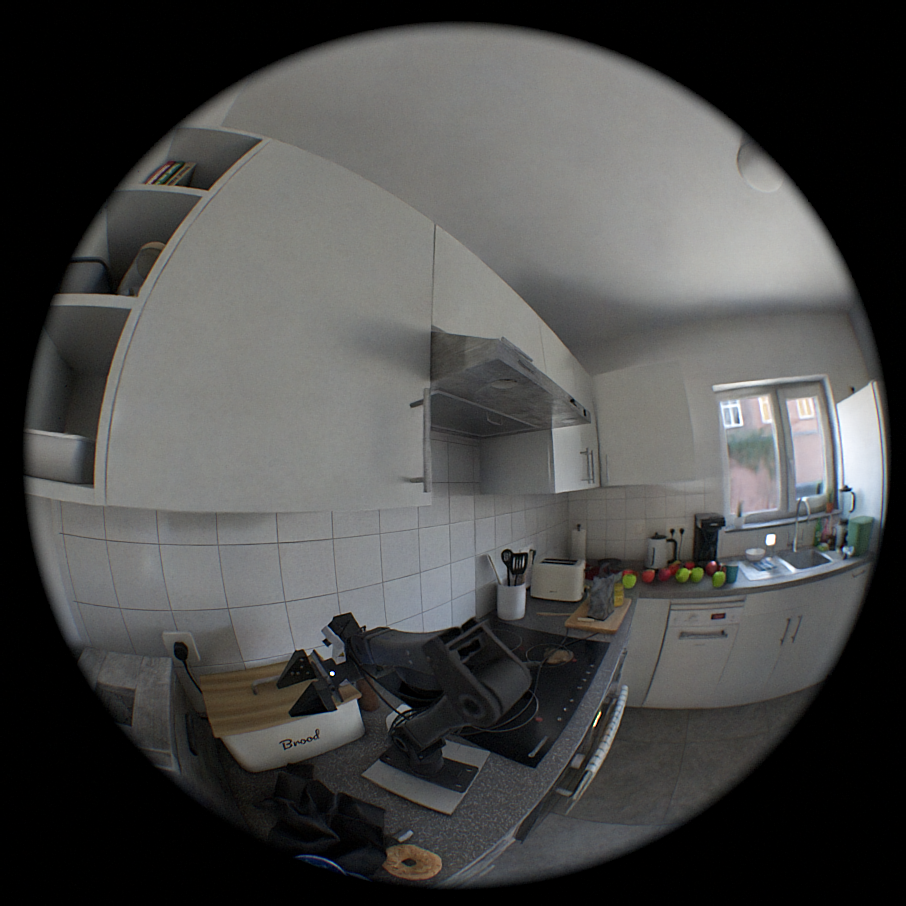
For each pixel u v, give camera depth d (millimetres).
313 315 336
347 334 381
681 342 1462
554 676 604
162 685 130
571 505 1995
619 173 519
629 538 1673
